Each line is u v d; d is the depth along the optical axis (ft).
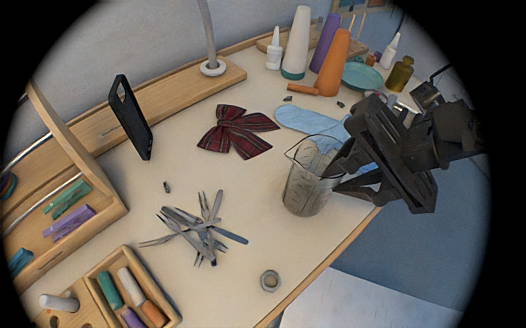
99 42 1.440
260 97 1.837
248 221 1.288
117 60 1.634
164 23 1.659
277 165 1.488
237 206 1.336
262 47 2.171
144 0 1.417
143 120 1.475
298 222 1.286
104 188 1.131
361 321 1.481
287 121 1.658
